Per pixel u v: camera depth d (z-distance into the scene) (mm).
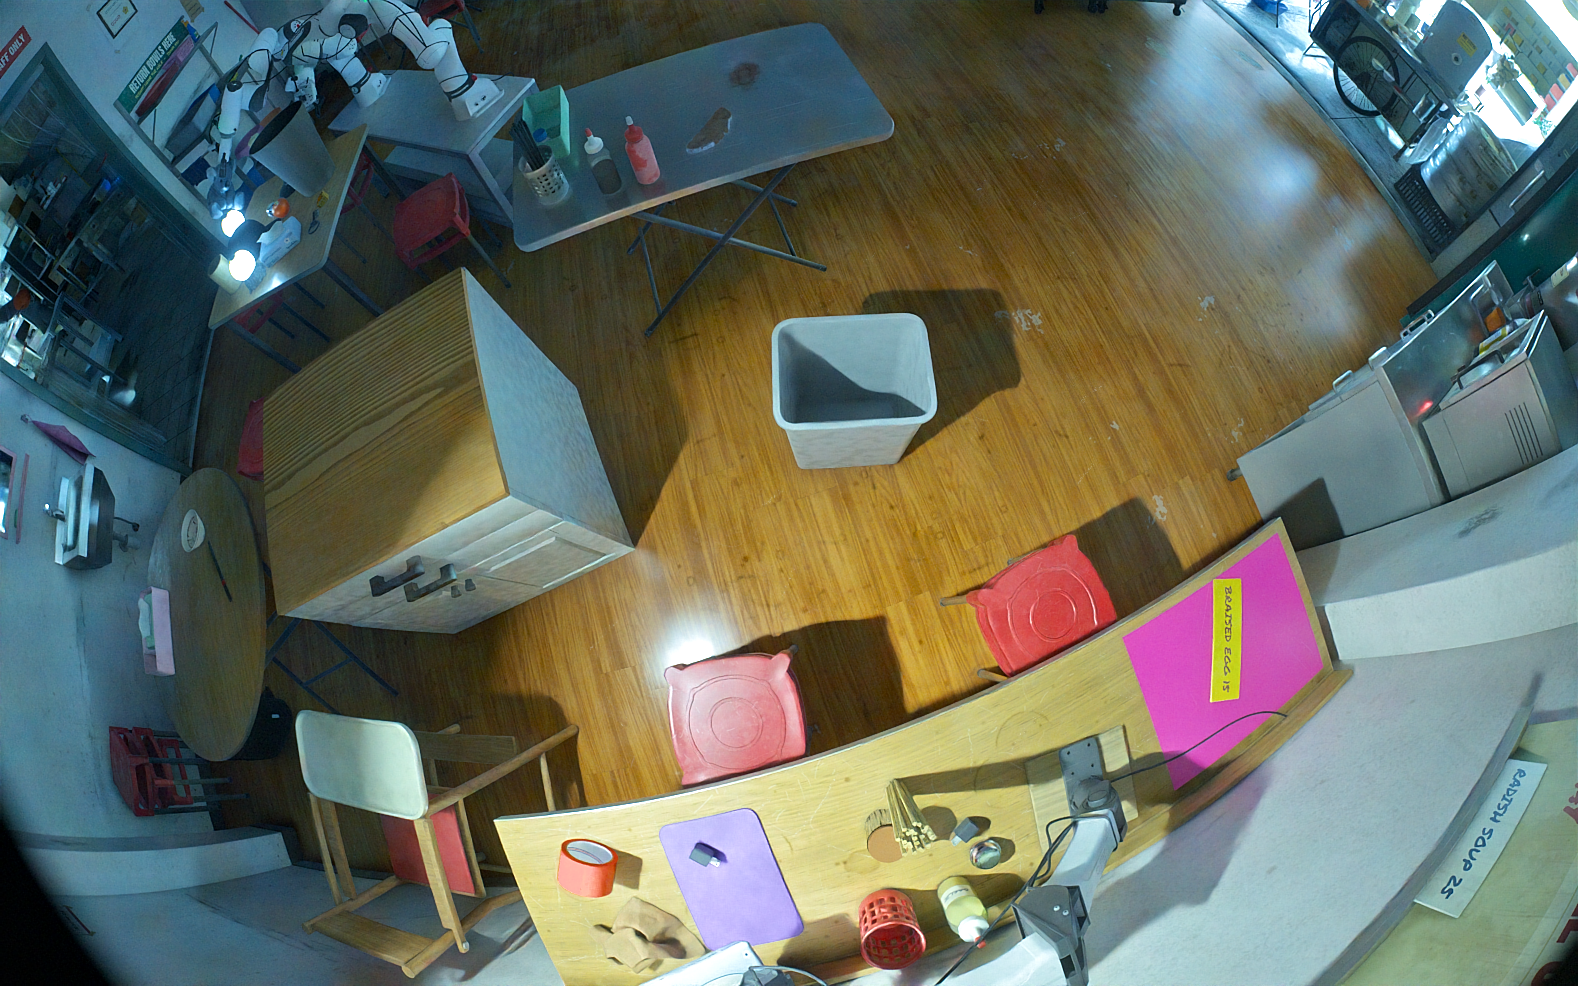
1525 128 1887
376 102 1841
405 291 2069
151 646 643
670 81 1467
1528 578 343
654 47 2735
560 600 1568
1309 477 1293
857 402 1848
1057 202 2231
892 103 2484
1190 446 1772
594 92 1463
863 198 2220
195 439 1735
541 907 616
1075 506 1696
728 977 454
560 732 1311
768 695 1070
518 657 1482
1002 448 1782
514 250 2138
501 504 957
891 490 1728
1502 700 283
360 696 1359
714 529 1676
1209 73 2798
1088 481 1730
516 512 1018
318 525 879
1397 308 2063
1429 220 2417
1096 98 2569
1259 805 551
